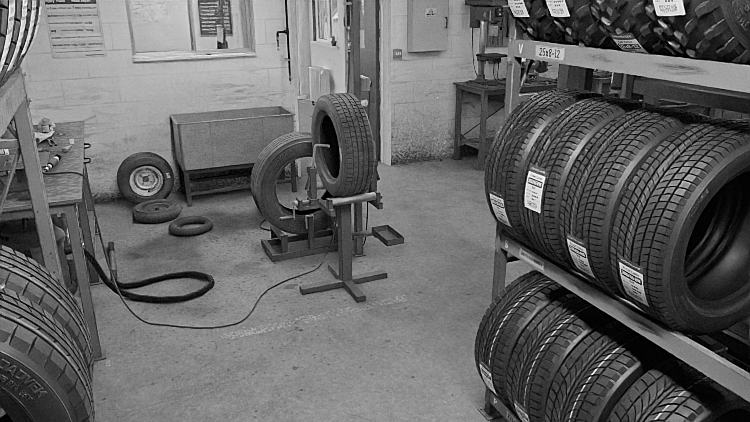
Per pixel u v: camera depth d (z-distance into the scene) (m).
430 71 6.598
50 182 3.190
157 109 5.601
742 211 1.995
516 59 2.254
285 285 4.040
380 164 6.803
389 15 6.216
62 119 5.313
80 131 4.342
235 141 5.495
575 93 2.202
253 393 2.962
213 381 3.055
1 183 3.111
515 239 2.423
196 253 4.541
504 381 2.438
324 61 10.322
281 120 5.606
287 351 3.303
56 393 1.016
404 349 3.313
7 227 3.546
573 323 2.228
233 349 3.325
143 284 4.031
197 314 3.687
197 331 3.503
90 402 1.103
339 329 3.513
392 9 6.209
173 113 5.668
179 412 2.833
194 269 4.281
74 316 1.229
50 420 1.025
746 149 1.591
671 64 1.629
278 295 3.908
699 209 1.590
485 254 4.486
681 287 1.670
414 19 6.205
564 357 2.183
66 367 1.040
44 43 5.084
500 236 2.486
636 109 1.939
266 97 5.970
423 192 5.859
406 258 4.430
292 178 5.835
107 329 3.531
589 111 2.025
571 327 2.218
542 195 2.018
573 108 2.086
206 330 3.513
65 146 3.814
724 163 1.577
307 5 10.665
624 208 1.714
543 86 6.528
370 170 3.522
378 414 2.809
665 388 1.864
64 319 1.177
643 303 1.755
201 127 5.337
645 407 1.858
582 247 1.888
